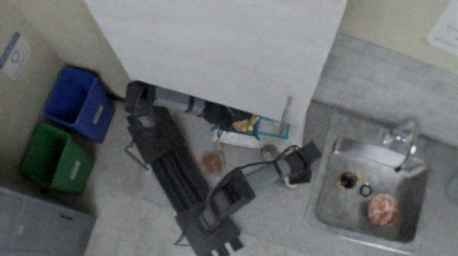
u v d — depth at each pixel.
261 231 1.415
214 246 1.350
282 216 1.431
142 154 1.490
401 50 1.040
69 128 2.289
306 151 1.190
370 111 1.491
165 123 1.529
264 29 0.617
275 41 0.641
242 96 0.923
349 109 1.546
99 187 2.421
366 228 1.554
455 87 1.085
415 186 1.535
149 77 1.008
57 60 2.145
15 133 1.913
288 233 1.407
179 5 0.628
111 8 0.706
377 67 1.176
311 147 1.187
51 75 2.130
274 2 0.539
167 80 0.986
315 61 0.657
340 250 1.372
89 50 1.884
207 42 0.724
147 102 1.080
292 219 1.424
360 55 1.151
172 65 0.883
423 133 1.491
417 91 1.209
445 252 1.328
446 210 1.389
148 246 2.281
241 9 0.584
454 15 0.800
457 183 1.424
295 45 0.631
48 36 1.872
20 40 1.733
